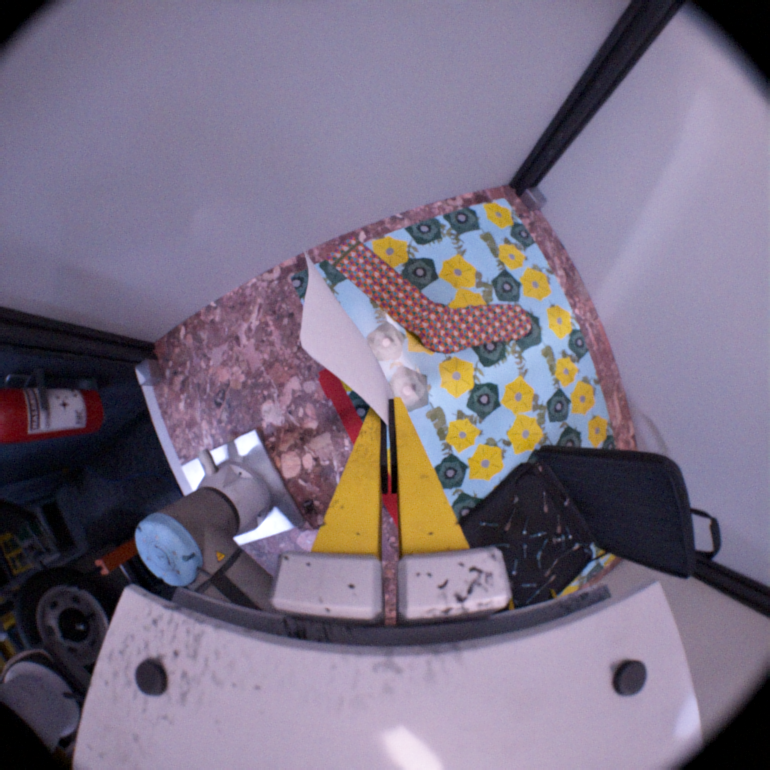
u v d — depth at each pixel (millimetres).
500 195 444
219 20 54
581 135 244
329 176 283
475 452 421
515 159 357
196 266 318
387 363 426
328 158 251
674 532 188
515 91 192
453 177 376
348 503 57
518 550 402
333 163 263
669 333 277
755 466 120
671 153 128
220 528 266
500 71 159
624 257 311
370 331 428
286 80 132
